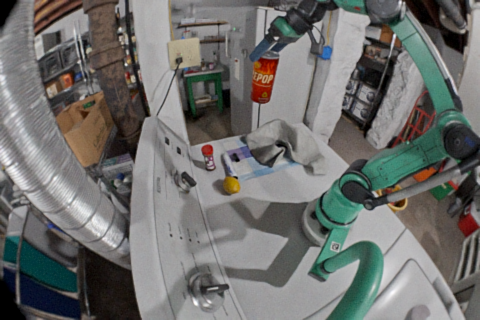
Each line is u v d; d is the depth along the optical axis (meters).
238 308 0.244
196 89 2.656
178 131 0.793
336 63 1.152
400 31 0.136
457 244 0.889
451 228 1.090
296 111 1.563
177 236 0.267
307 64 1.260
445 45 1.356
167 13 0.429
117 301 0.624
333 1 0.174
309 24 0.228
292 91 1.387
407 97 1.632
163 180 0.341
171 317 0.130
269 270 0.332
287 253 0.366
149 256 0.187
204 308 0.181
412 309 0.176
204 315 0.172
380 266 0.095
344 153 2.134
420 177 1.698
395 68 1.593
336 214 0.319
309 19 0.214
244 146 0.671
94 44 0.310
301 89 1.412
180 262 0.227
